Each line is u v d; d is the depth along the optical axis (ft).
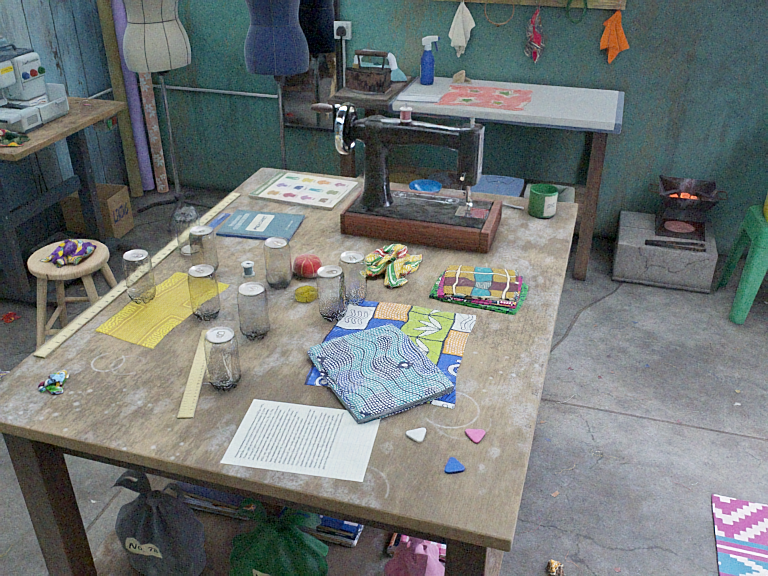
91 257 9.350
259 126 14.024
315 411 4.649
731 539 7.321
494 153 12.926
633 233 11.801
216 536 6.177
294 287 5.989
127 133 14.083
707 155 11.904
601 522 7.535
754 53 11.017
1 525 7.501
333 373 4.873
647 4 11.122
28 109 10.378
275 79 12.398
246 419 4.583
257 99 13.766
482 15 11.889
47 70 12.423
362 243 6.670
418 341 5.319
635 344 10.287
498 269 6.094
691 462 8.281
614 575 6.980
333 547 6.079
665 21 11.160
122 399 4.754
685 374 9.691
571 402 9.194
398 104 11.134
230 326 5.493
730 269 11.467
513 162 12.904
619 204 12.709
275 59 11.940
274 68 12.014
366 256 6.296
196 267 5.491
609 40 11.350
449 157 13.205
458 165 6.449
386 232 6.685
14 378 4.946
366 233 6.751
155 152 14.479
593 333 10.524
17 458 4.928
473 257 6.437
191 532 5.654
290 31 11.852
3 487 7.952
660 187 11.672
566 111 10.788
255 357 5.153
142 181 14.910
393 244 6.333
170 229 13.273
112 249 12.508
